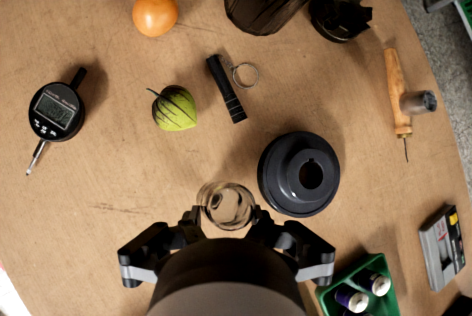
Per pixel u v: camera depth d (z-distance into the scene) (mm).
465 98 1666
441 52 1627
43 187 317
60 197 322
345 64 418
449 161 465
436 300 453
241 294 114
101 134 337
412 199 439
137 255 199
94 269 327
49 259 314
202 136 366
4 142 306
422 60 459
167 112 314
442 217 432
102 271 330
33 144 316
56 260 316
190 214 267
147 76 353
